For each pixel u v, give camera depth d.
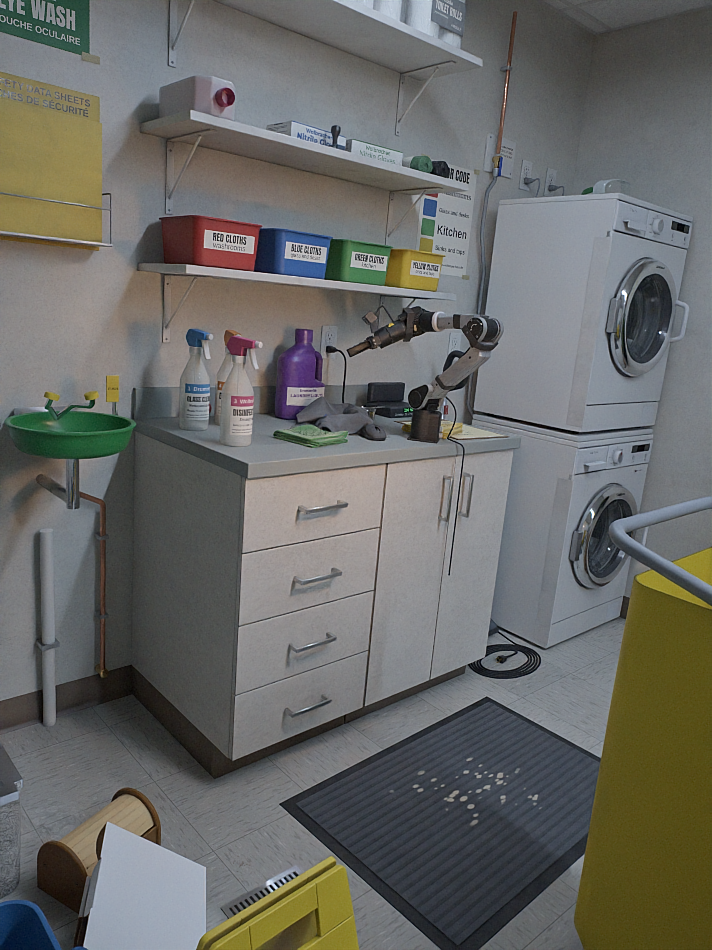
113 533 2.146
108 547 2.146
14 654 2.031
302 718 1.993
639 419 2.912
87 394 1.758
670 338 2.829
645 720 1.117
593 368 2.590
